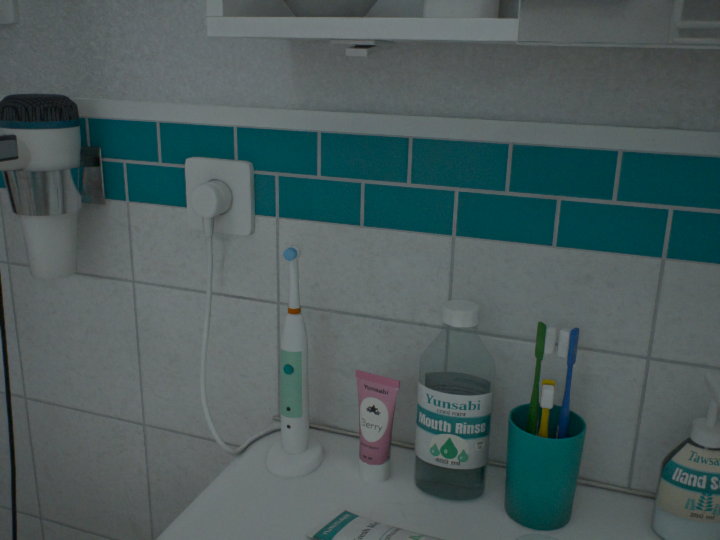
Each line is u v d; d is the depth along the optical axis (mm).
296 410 751
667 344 688
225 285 845
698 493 635
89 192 871
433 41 604
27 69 870
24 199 779
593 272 694
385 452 738
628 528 683
